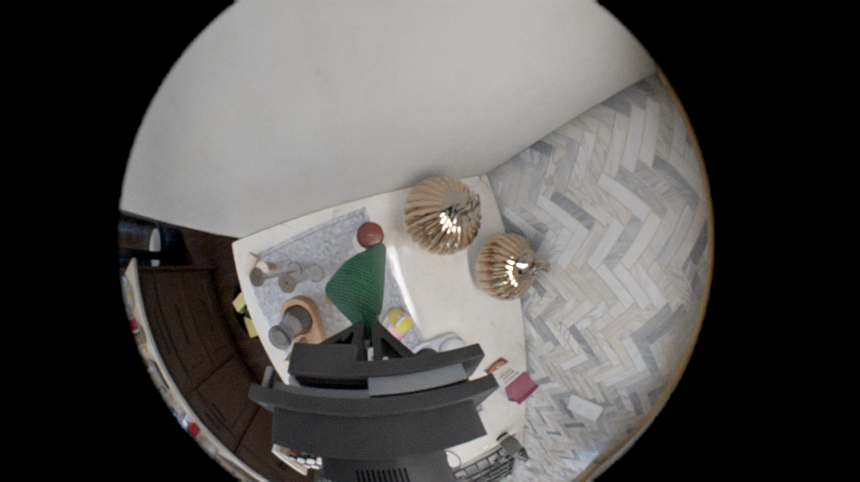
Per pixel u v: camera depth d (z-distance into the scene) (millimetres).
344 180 248
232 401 403
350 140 160
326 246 323
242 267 244
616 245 169
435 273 380
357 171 235
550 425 281
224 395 372
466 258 402
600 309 204
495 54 79
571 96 121
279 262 294
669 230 65
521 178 338
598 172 174
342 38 51
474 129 202
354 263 138
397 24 51
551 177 267
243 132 79
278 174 158
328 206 333
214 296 799
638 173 104
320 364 57
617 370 132
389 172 276
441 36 64
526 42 61
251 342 894
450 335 356
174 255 559
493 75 105
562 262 289
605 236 189
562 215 268
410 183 364
